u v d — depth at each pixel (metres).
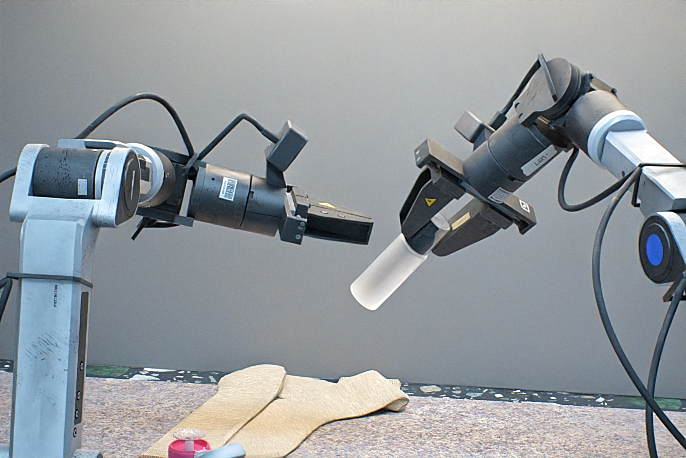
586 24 2.033
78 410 1.319
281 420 1.987
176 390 2.114
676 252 1.320
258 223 1.615
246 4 2.081
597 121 1.474
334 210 1.648
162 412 2.029
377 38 2.069
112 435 1.945
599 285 1.255
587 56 2.041
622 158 1.437
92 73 2.126
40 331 1.303
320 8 2.070
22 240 1.309
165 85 2.117
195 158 1.607
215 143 1.613
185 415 2.020
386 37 2.067
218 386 2.098
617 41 2.032
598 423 2.021
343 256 2.138
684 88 2.035
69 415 1.302
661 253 1.339
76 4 2.108
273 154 1.604
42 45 2.126
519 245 2.105
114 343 2.204
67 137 2.149
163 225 1.645
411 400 2.094
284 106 2.103
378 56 2.074
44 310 1.303
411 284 2.134
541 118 1.576
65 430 1.300
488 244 2.110
